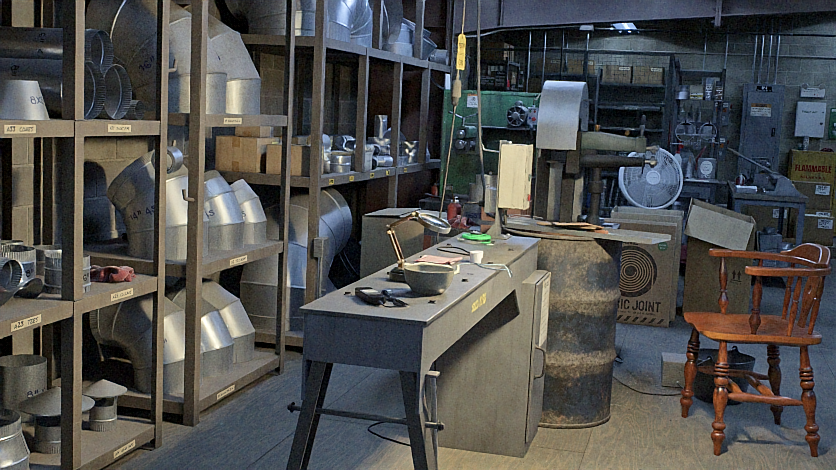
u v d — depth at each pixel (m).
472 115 7.174
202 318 4.850
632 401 5.153
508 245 4.186
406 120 8.845
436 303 2.847
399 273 3.171
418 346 2.628
